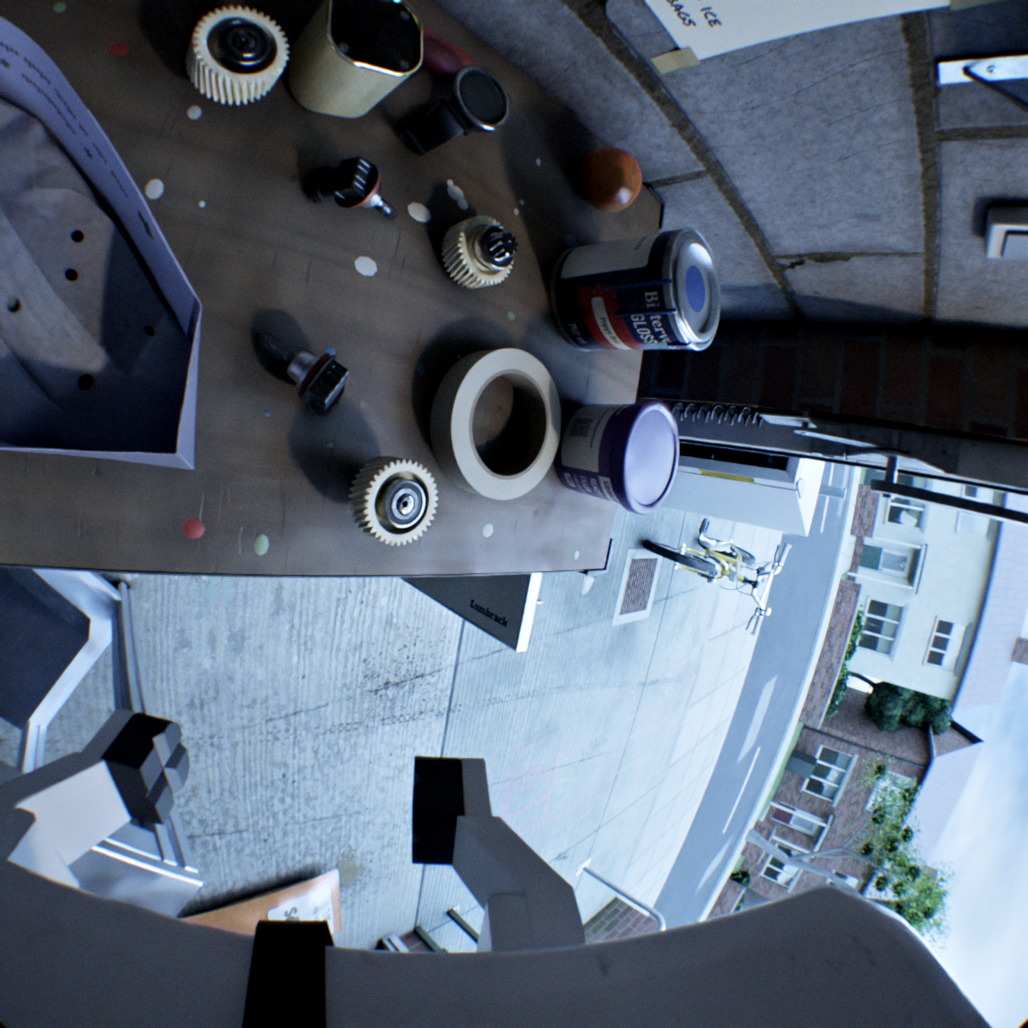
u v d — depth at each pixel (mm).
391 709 1463
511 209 346
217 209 203
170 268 140
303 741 1244
